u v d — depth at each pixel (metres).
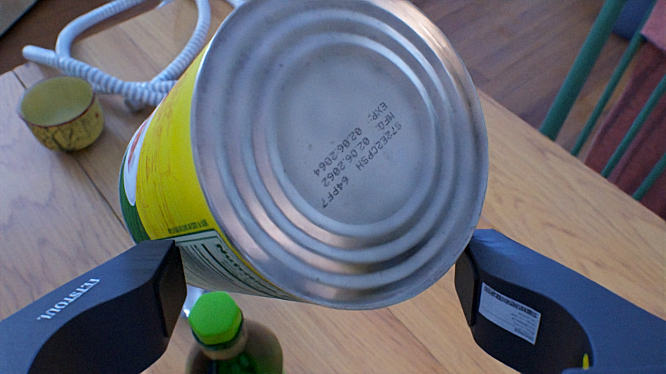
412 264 0.129
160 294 0.128
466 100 0.143
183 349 0.518
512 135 0.686
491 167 0.654
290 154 0.117
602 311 0.107
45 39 1.940
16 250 0.581
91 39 0.789
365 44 0.129
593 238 0.596
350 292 0.120
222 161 0.109
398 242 0.128
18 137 0.676
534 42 1.956
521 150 0.671
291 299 0.126
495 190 0.634
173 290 0.137
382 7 0.133
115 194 0.625
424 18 0.137
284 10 0.120
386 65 0.132
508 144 0.677
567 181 0.643
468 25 2.011
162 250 0.137
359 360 0.514
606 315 0.105
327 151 0.121
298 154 0.118
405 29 0.136
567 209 0.619
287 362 0.512
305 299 0.112
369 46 0.130
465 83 0.143
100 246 0.584
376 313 0.542
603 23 0.833
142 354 0.127
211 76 0.110
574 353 0.106
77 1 2.075
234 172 0.110
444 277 0.566
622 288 0.561
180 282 0.143
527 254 0.129
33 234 0.593
